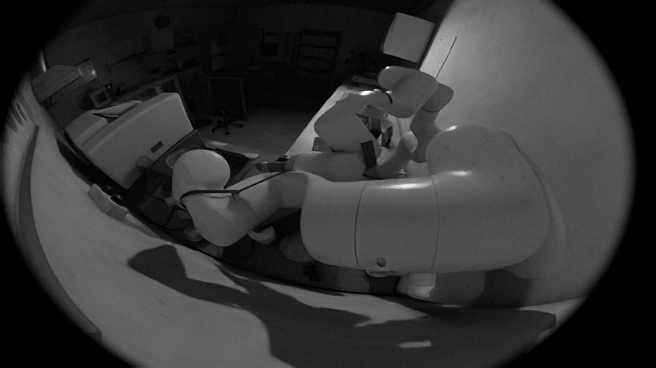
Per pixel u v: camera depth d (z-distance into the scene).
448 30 0.530
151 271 0.107
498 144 0.076
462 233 0.057
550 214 0.059
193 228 0.461
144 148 0.467
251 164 0.753
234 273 0.326
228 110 2.358
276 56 3.705
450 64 0.579
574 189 0.074
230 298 0.142
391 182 0.103
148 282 0.078
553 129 0.130
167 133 0.561
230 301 0.131
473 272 0.157
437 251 0.061
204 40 2.484
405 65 1.503
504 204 0.051
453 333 0.055
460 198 0.067
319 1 1.938
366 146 0.274
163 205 0.544
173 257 0.221
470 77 0.432
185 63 2.320
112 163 0.335
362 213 0.089
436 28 0.685
